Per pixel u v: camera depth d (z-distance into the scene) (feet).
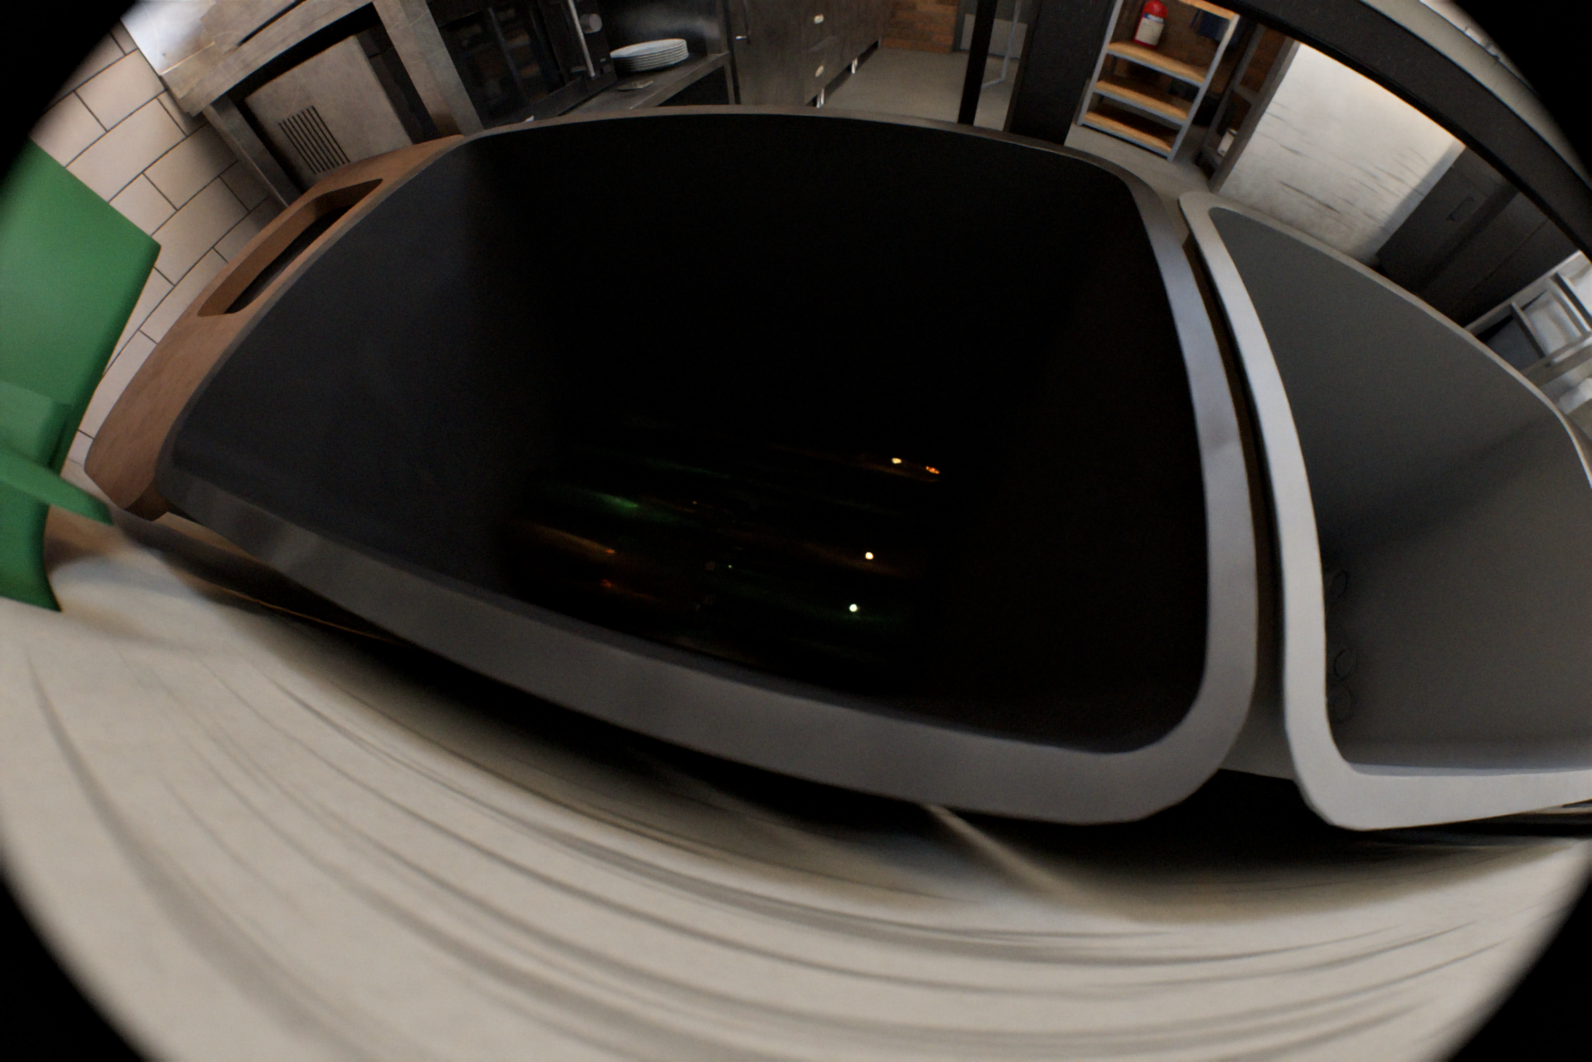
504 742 0.788
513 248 1.481
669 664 0.457
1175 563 0.538
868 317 1.560
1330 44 0.408
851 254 1.335
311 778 0.328
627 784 0.799
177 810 0.164
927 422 2.004
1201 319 0.628
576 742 1.013
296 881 0.184
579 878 0.380
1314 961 0.254
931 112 5.394
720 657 2.261
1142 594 0.593
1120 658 0.597
